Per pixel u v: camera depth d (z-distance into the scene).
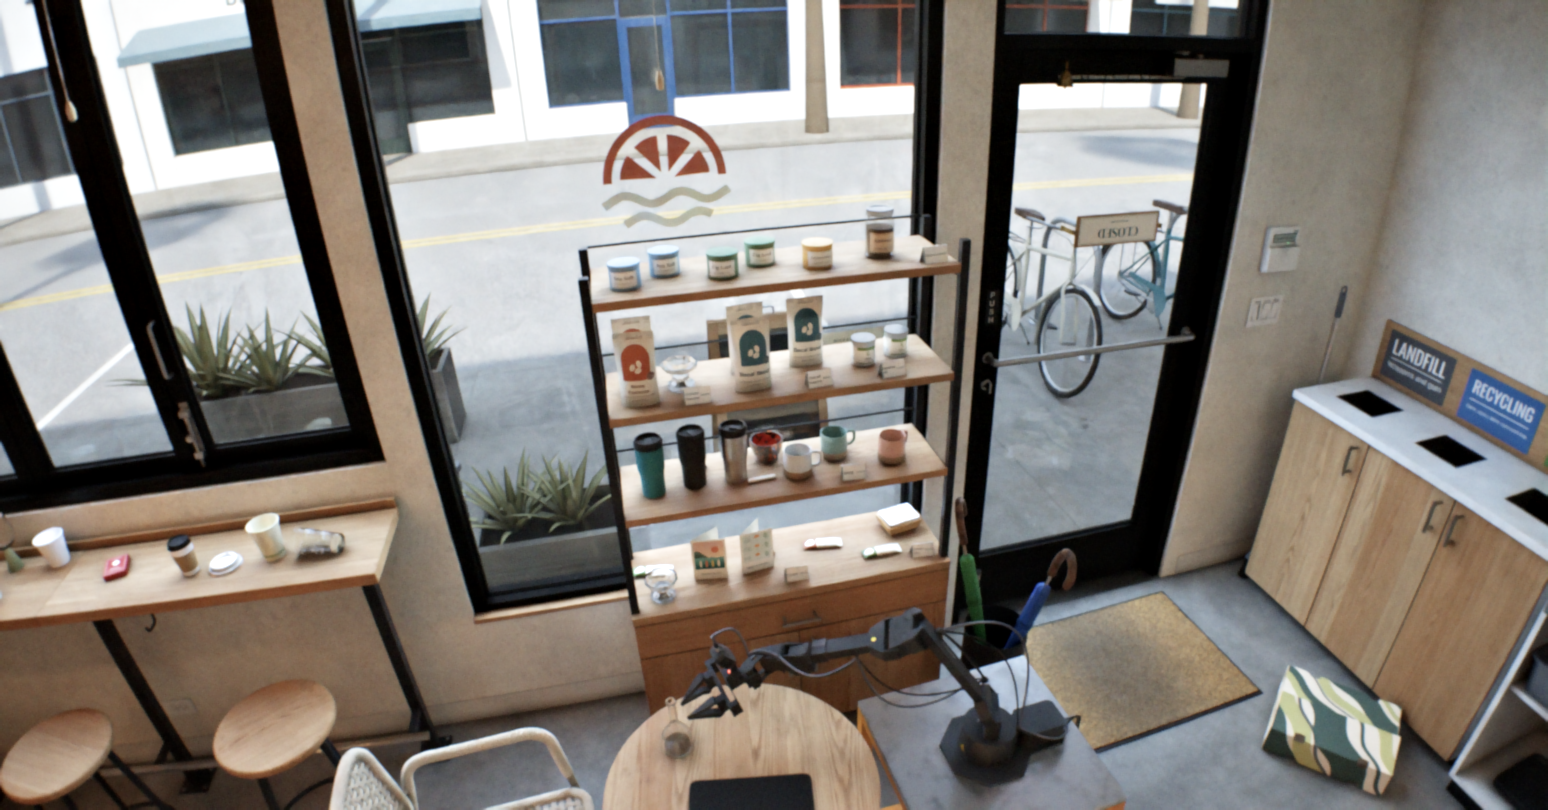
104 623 2.066
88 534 2.076
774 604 2.361
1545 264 2.151
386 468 2.239
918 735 1.831
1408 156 2.596
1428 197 2.545
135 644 2.268
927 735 1.830
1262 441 3.102
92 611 1.825
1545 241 2.139
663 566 2.449
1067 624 3.070
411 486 2.283
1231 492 3.186
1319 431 2.729
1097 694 2.743
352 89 1.810
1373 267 2.834
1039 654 2.934
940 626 2.580
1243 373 2.908
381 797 1.715
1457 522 2.195
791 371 2.215
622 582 2.645
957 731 1.825
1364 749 2.289
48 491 2.025
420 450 2.242
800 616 2.408
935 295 2.436
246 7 1.705
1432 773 2.293
